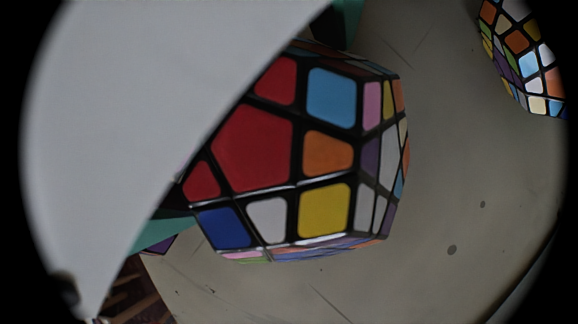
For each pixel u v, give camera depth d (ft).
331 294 0.391
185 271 0.450
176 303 0.460
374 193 0.190
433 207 0.359
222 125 0.180
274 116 0.172
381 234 0.218
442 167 0.357
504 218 0.325
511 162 0.325
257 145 0.174
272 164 0.172
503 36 0.217
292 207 0.171
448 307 0.343
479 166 0.341
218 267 0.433
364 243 0.226
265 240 0.173
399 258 0.369
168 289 0.463
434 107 0.360
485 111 0.338
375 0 0.377
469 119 0.346
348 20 0.216
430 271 0.356
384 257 0.374
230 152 0.178
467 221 0.344
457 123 0.351
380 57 0.377
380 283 0.374
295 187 0.171
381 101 0.194
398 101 0.230
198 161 0.184
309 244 0.172
